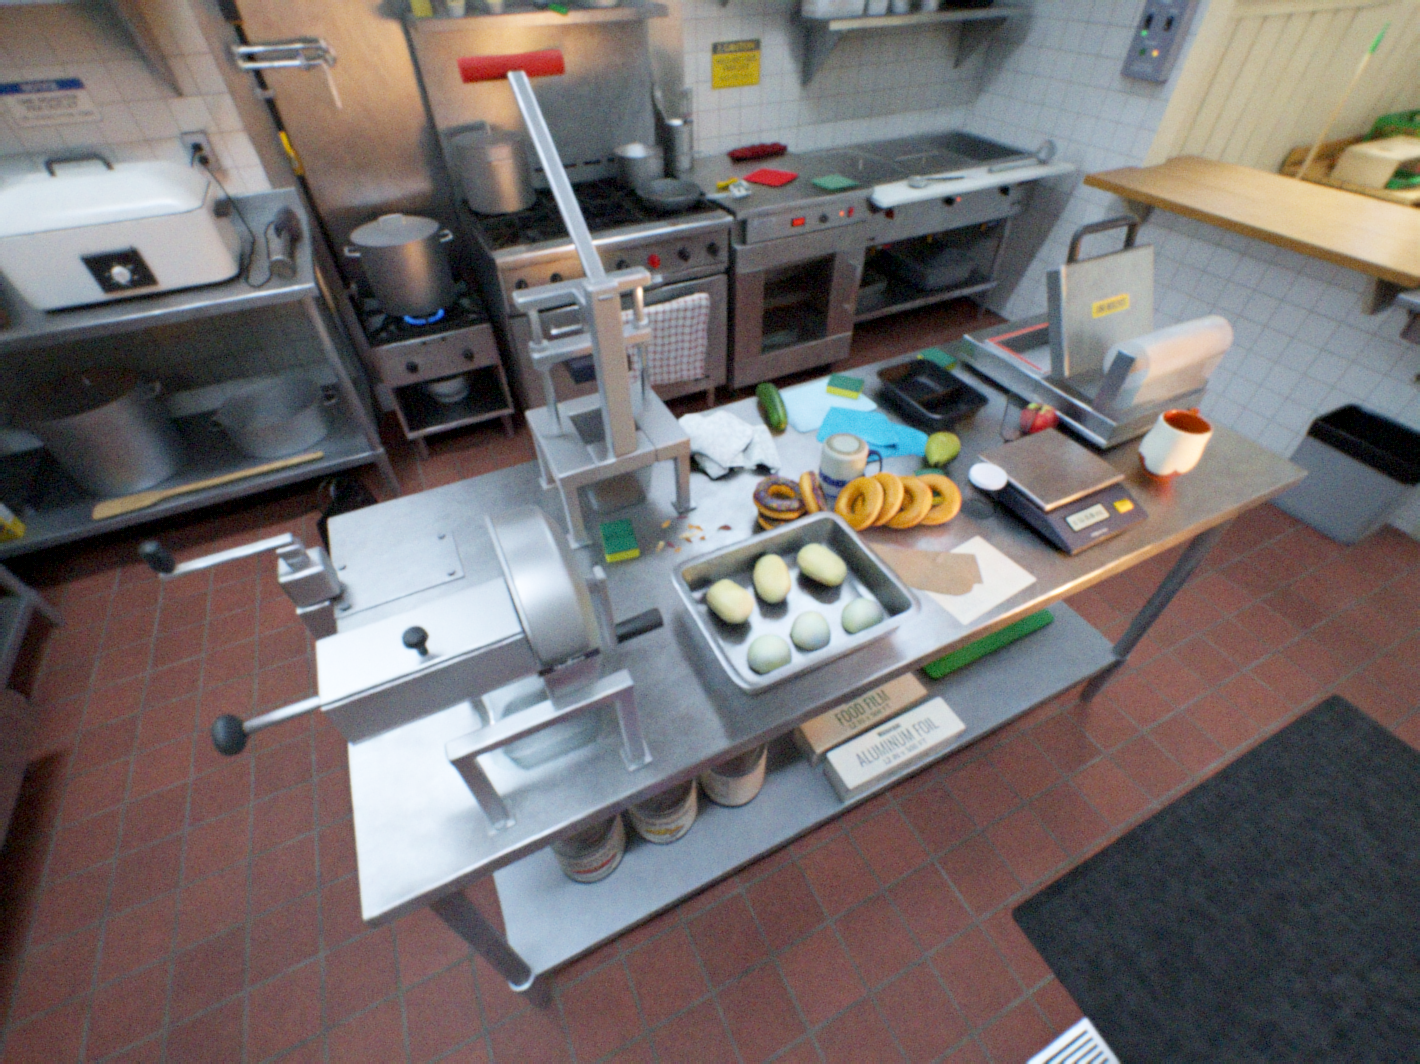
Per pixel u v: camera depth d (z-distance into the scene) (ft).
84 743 6.123
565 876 4.493
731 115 9.761
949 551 3.681
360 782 2.730
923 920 4.959
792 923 4.955
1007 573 3.551
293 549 3.195
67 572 7.758
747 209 8.068
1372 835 5.340
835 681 3.063
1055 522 3.663
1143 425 4.339
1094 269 4.288
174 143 7.236
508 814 2.599
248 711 6.352
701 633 3.279
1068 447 4.050
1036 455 3.994
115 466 7.353
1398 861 5.192
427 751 2.829
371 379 9.820
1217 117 9.931
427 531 3.855
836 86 10.203
